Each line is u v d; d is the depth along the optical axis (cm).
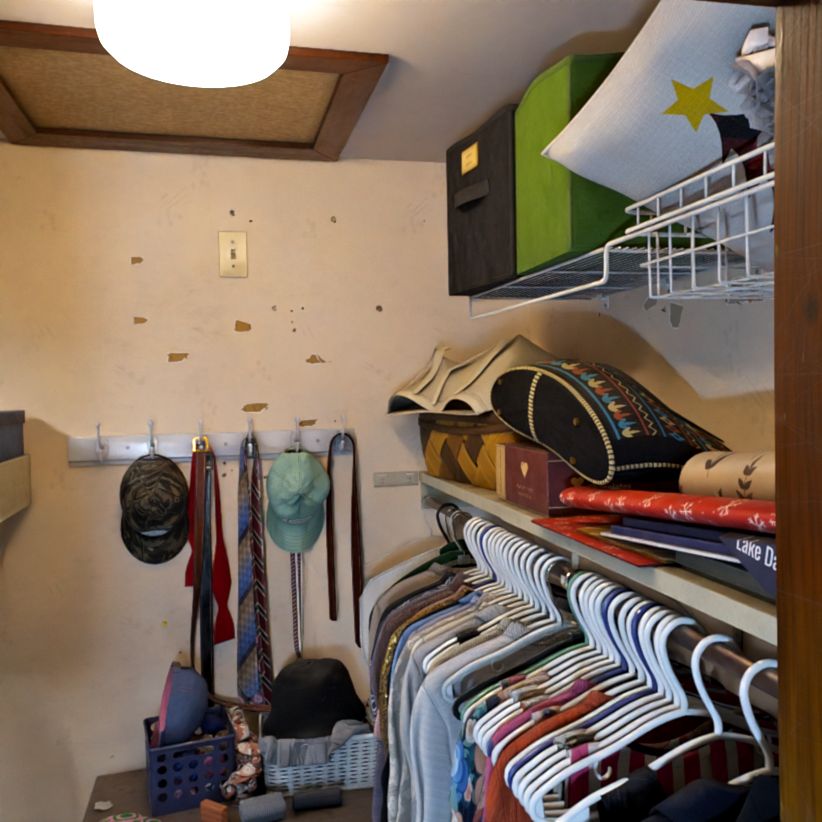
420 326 218.5
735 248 107.3
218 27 106.7
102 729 202.1
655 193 102.8
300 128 187.9
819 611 41.4
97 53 141.7
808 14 41.2
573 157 103.9
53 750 199.6
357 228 213.8
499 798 103.6
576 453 124.1
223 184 205.5
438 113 179.4
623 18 135.2
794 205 42.4
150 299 202.1
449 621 151.8
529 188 136.0
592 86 120.4
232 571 208.5
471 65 153.1
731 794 81.8
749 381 134.0
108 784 195.8
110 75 155.3
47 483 197.6
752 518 83.6
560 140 105.1
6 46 142.3
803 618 42.5
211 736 188.9
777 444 44.1
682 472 110.7
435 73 156.6
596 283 119.5
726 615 87.1
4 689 196.7
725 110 88.6
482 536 165.4
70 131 186.3
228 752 185.7
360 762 189.5
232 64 117.8
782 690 44.3
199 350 205.1
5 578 196.0
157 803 180.4
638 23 137.2
